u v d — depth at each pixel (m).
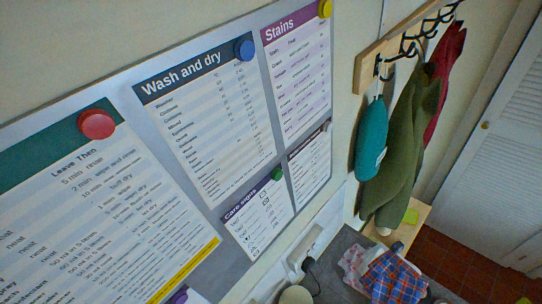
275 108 0.370
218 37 0.251
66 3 0.163
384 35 0.559
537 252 1.394
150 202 0.274
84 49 0.181
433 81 0.590
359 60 0.500
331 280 0.882
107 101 0.201
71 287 0.244
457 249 1.733
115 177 0.232
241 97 0.309
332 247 0.967
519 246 1.425
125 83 0.205
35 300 0.222
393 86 0.780
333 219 0.893
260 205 0.458
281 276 0.729
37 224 0.199
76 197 0.213
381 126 0.638
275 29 0.303
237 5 0.260
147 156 0.248
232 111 0.308
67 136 0.190
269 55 0.315
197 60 0.245
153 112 0.233
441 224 1.771
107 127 0.199
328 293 0.854
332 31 0.396
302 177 0.542
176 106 0.249
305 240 0.719
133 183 0.249
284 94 0.371
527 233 1.349
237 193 0.389
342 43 0.447
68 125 0.187
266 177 0.432
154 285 0.335
